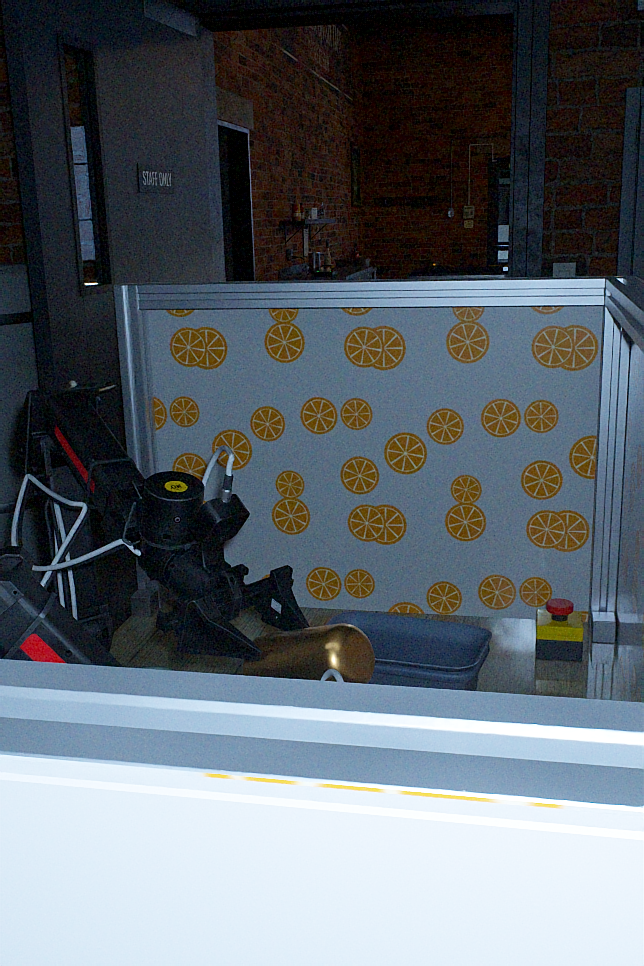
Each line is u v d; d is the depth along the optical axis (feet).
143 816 0.560
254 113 25.689
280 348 5.233
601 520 5.003
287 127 29.476
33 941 0.601
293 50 30.039
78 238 8.228
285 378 5.271
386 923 0.546
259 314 5.207
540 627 4.825
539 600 5.316
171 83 9.769
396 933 0.547
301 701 0.650
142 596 5.509
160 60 9.516
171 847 0.562
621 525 4.946
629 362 4.775
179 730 0.659
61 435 3.901
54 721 0.632
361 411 5.236
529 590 5.312
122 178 8.915
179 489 3.297
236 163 25.214
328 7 10.167
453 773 0.561
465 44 42.691
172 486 3.308
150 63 9.322
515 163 10.120
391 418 5.213
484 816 0.520
